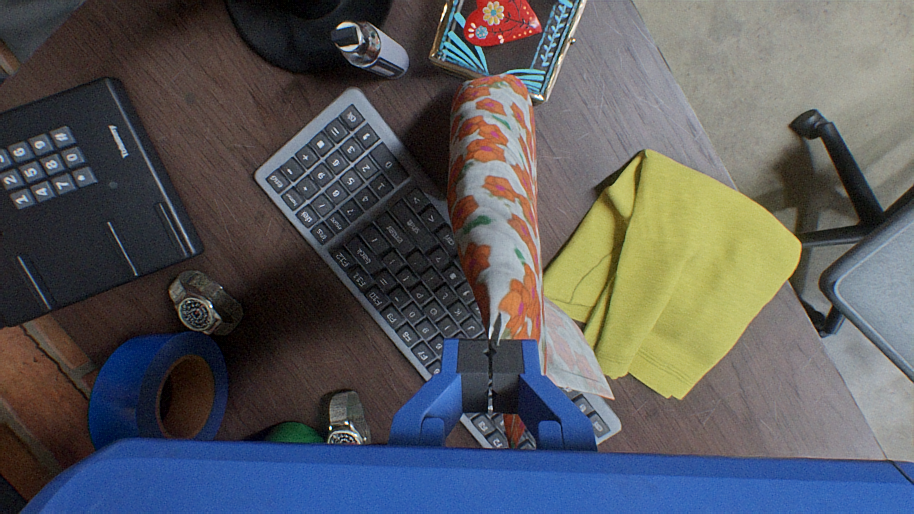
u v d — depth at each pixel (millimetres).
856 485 93
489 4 354
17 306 461
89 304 532
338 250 454
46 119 437
